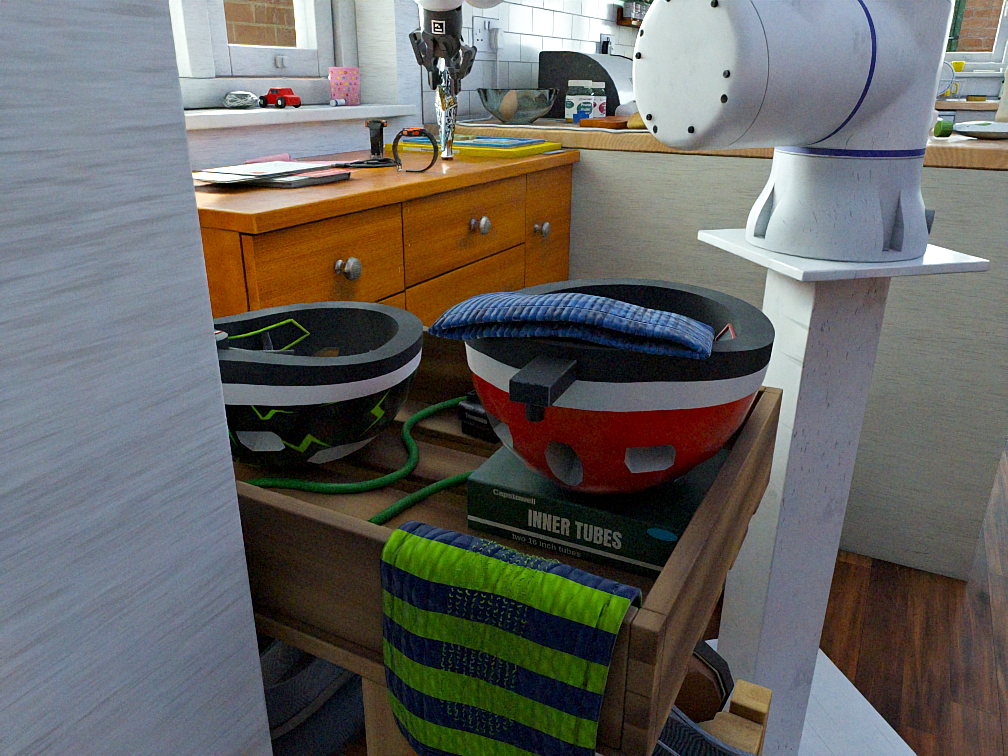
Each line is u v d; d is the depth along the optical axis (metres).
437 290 1.344
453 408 0.759
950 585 1.661
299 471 0.639
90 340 0.322
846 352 0.918
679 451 0.448
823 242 0.829
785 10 0.681
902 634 1.513
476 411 0.688
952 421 1.584
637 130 1.715
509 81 2.279
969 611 1.580
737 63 0.666
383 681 0.443
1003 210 1.426
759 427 0.543
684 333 0.400
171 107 0.336
